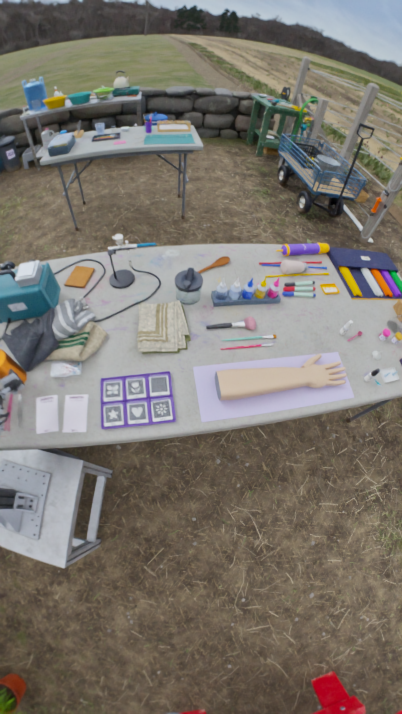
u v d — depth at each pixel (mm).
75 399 722
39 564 1040
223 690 822
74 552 816
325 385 798
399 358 901
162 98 2780
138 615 994
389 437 1532
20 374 696
